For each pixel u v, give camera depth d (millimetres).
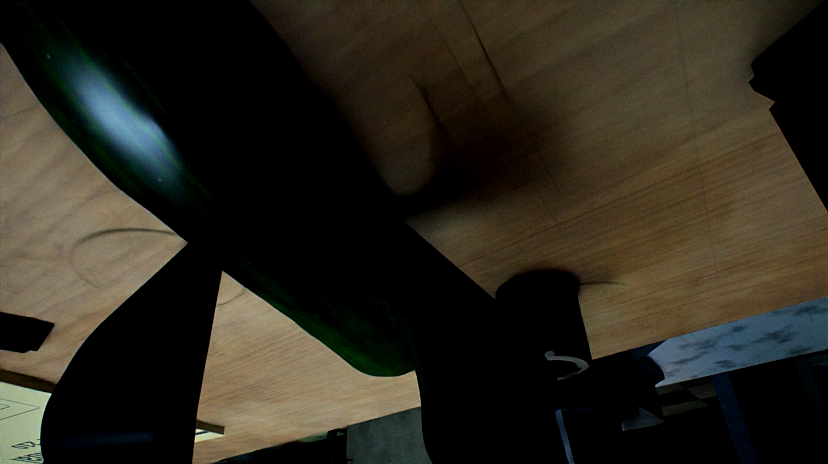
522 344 132
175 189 109
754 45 133
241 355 288
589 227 198
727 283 241
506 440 121
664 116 152
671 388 3124
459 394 157
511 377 123
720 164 171
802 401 1990
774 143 163
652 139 159
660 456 3557
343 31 124
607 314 263
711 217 196
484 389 120
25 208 174
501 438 121
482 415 122
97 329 116
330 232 143
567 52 132
